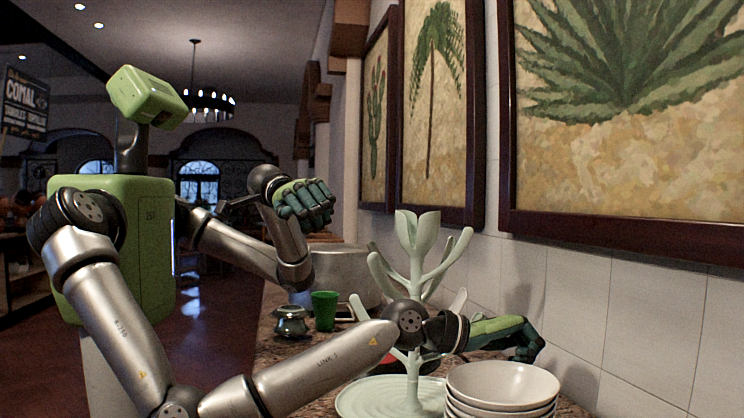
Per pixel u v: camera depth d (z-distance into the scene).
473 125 1.165
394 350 0.770
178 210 0.968
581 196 0.752
